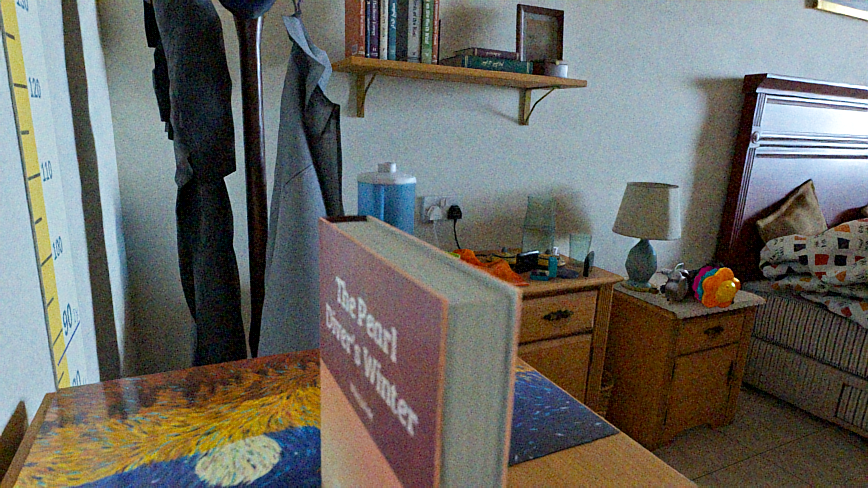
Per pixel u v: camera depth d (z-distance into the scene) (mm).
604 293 1584
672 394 1885
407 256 212
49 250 608
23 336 509
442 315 152
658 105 2066
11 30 531
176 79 857
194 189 994
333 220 279
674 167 2192
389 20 1332
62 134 737
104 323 956
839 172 2669
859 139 2648
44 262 584
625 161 2058
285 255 953
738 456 1907
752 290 2341
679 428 1968
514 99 1760
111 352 1009
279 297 962
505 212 1854
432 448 165
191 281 1026
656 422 1885
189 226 1008
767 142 2305
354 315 230
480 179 1774
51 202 633
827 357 2087
